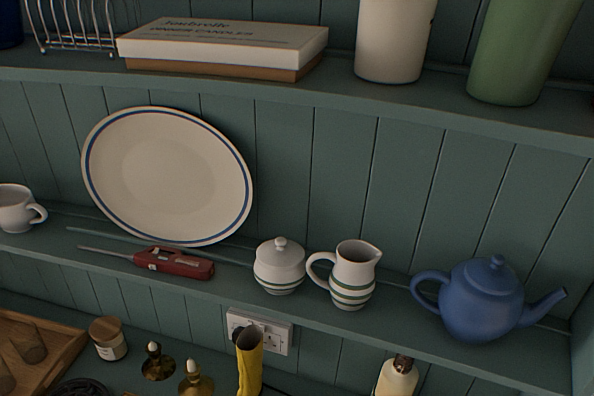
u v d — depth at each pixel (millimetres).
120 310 1232
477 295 618
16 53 609
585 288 672
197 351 1205
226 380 1145
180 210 837
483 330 637
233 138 725
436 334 708
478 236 687
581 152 399
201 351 1204
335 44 558
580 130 398
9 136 895
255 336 994
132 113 741
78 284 1216
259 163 744
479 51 417
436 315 734
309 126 661
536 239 649
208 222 824
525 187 600
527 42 383
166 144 772
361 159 671
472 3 473
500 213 644
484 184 622
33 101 805
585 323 653
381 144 640
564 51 473
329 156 687
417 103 436
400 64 449
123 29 643
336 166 696
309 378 1139
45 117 825
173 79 504
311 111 642
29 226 916
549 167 567
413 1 403
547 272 681
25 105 819
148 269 823
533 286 709
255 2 553
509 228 655
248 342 1007
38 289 1314
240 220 785
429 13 418
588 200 576
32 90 787
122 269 827
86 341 1227
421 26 423
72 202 982
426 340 701
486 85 425
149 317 1205
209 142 736
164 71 515
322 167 707
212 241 827
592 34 456
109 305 1235
